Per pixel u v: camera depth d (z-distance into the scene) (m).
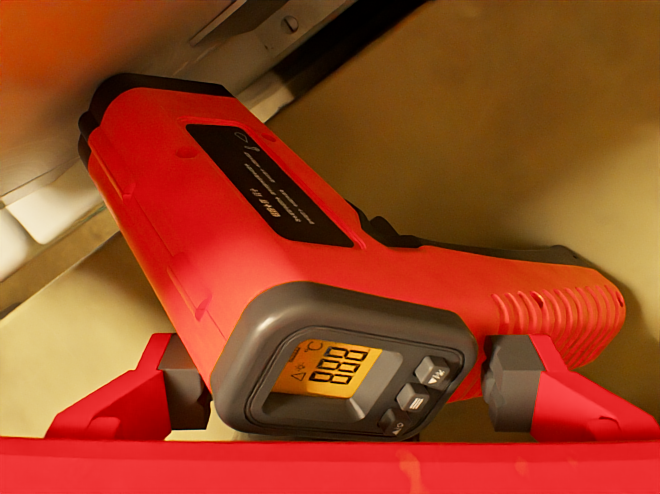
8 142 0.162
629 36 0.203
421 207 0.239
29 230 0.346
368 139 0.232
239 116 0.191
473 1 0.208
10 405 0.318
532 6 0.205
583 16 0.204
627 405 0.124
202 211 0.136
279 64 0.308
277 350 0.119
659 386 0.251
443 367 0.133
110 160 0.162
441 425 0.277
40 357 0.301
